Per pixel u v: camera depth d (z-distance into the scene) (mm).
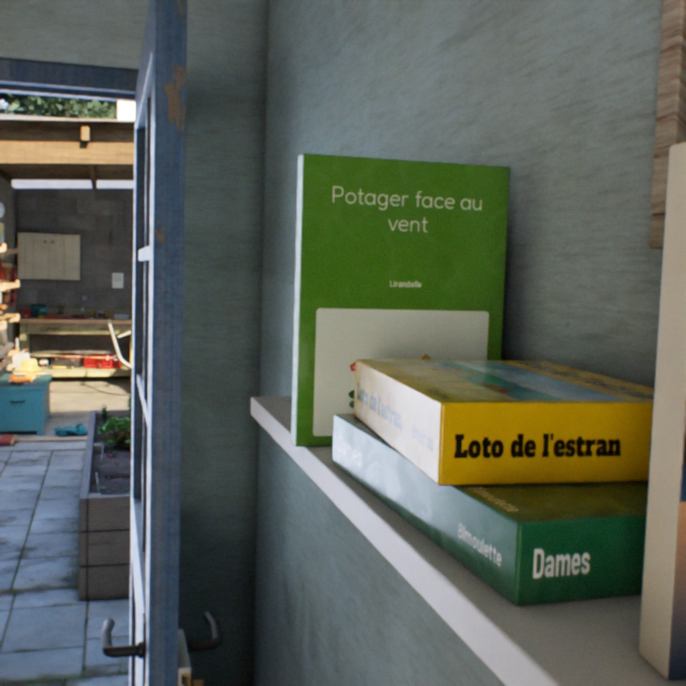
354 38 1343
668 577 329
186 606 2181
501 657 370
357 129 1323
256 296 2156
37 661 3548
